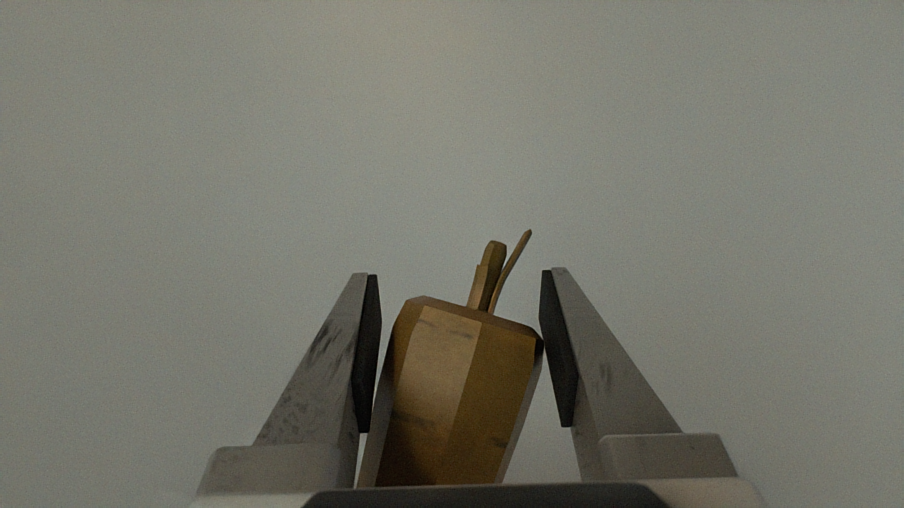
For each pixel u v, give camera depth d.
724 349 0.406
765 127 0.399
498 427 0.115
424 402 0.114
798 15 0.395
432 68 0.441
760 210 0.401
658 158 0.412
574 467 0.426
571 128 0.423
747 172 0.402
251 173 0.469
